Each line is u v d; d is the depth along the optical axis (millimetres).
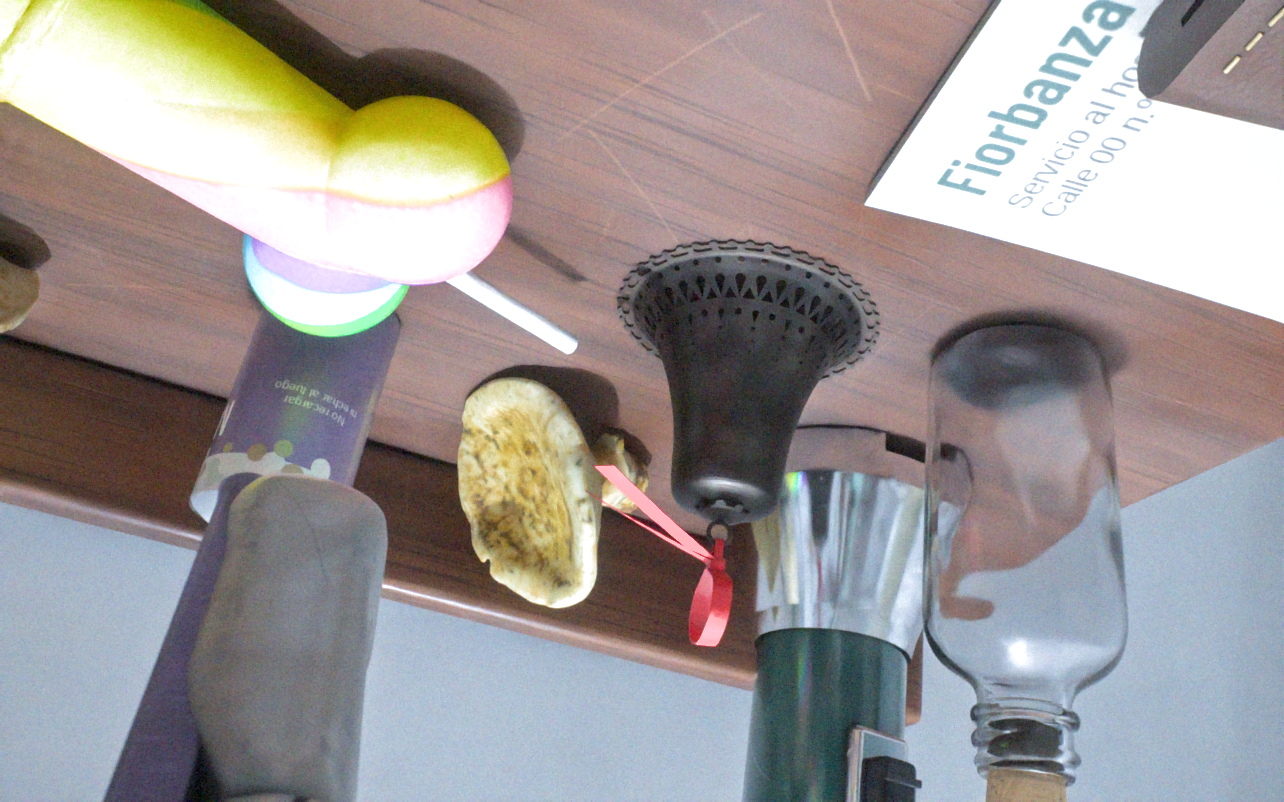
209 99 176
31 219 261
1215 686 462
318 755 62
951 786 398
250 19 193
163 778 58
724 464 221
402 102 190
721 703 379
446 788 335
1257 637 483
